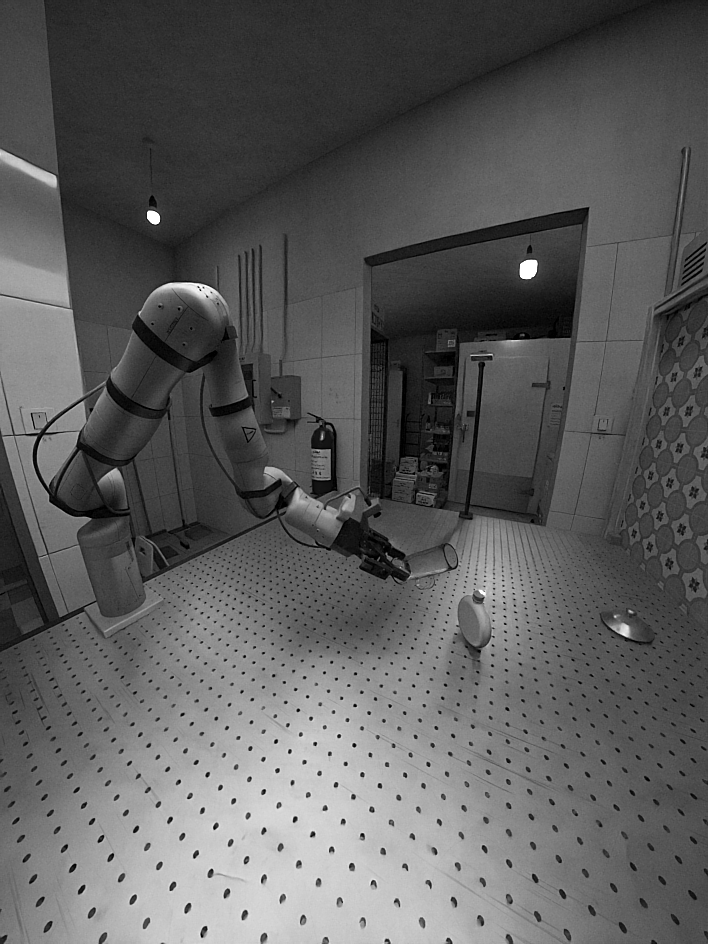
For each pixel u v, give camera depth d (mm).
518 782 277
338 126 1236
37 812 231
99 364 1965
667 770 270
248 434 421
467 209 1134
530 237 1884
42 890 183
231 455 432
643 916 172
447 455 3856
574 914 179
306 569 752
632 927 168
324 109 1148
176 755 301
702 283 521
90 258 1783
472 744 324
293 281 1700
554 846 222
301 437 1928
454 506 3576
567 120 878
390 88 1048
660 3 667
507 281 2877
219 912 185
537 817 245
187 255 2200
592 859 210
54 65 878
